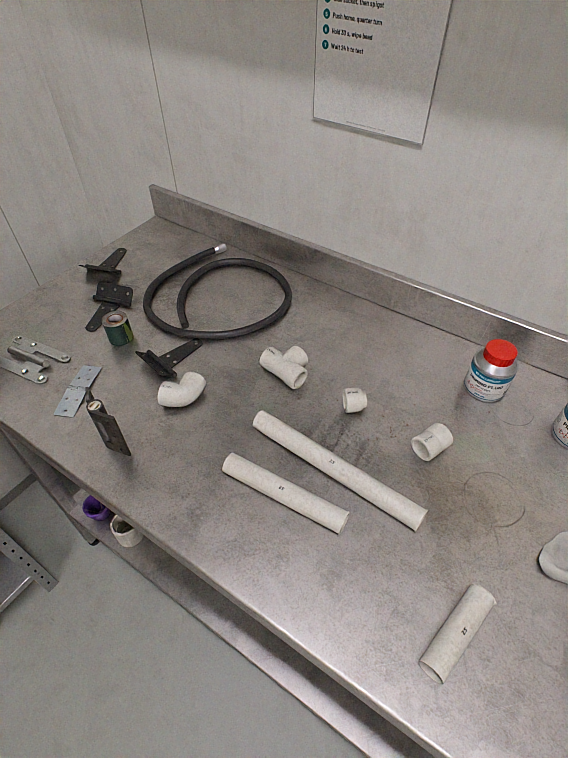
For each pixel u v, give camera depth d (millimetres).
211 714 1285
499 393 825
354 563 656
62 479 1758
